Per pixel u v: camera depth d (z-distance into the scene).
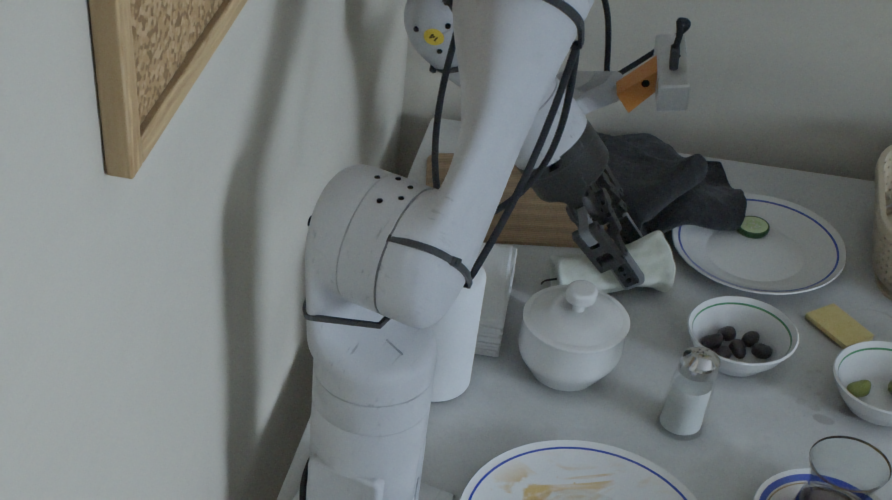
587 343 1.167
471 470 1.161
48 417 0.697
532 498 1.128
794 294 1.304
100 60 0.645
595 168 1.204
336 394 0.965
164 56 0.711
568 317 1.181
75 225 0.674
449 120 1.543
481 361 1.257
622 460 1.138
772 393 1.210
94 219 0.698
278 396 1.258
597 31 1.433
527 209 1.412
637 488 1.123
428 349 0.957
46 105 0.608
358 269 0.872
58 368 0.696
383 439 0.983
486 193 0.862
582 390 1.224
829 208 1.396
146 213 0.776
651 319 1.287
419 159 1.491
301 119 1.098
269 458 1.282
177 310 0.879
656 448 1.169
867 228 1.370
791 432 1.175
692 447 1.168
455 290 0.884
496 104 0.846
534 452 1.149
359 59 1.273
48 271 0.654
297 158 1.115
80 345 0.719
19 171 0.596
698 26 1.392
